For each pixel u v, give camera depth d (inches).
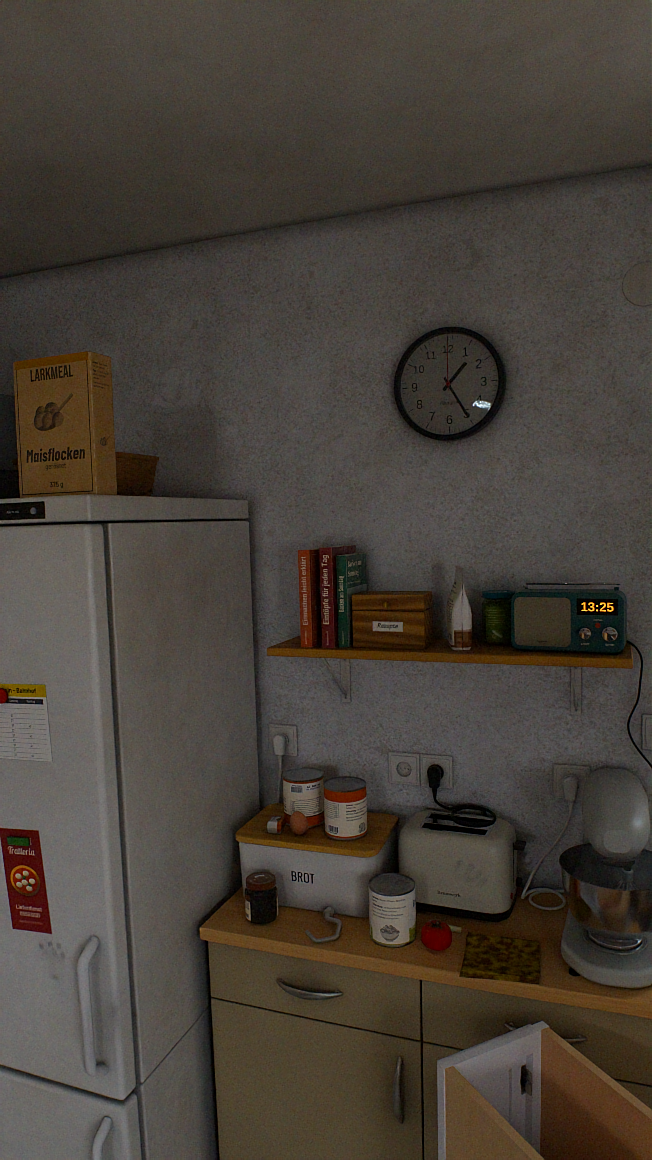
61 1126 60.76
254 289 77.59
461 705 73.74
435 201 70.59
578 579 69.04
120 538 58.35
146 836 61.48
